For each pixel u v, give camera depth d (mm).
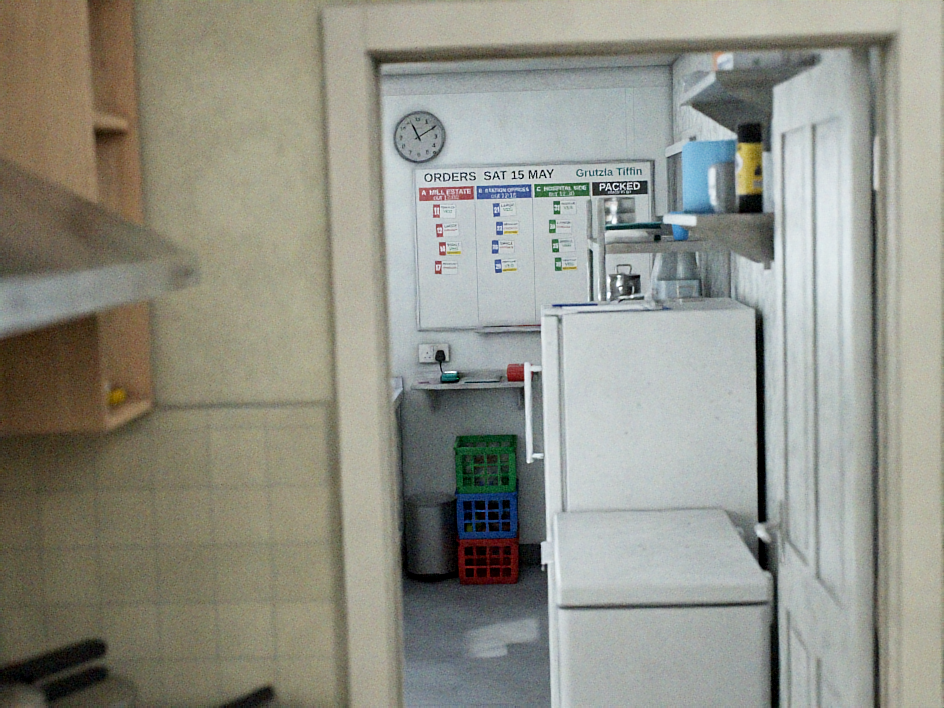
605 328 4553
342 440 2565
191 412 2578
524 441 7532
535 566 7530
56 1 2239
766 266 4396
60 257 1671
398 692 2692
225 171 2545
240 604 2607
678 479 4587
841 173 2713
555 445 4593
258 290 2562
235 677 2619
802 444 3218
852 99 2618
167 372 2582
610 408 4575
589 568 3867
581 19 2481
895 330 2523
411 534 7325
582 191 7391
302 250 2552
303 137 2534
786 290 3408
